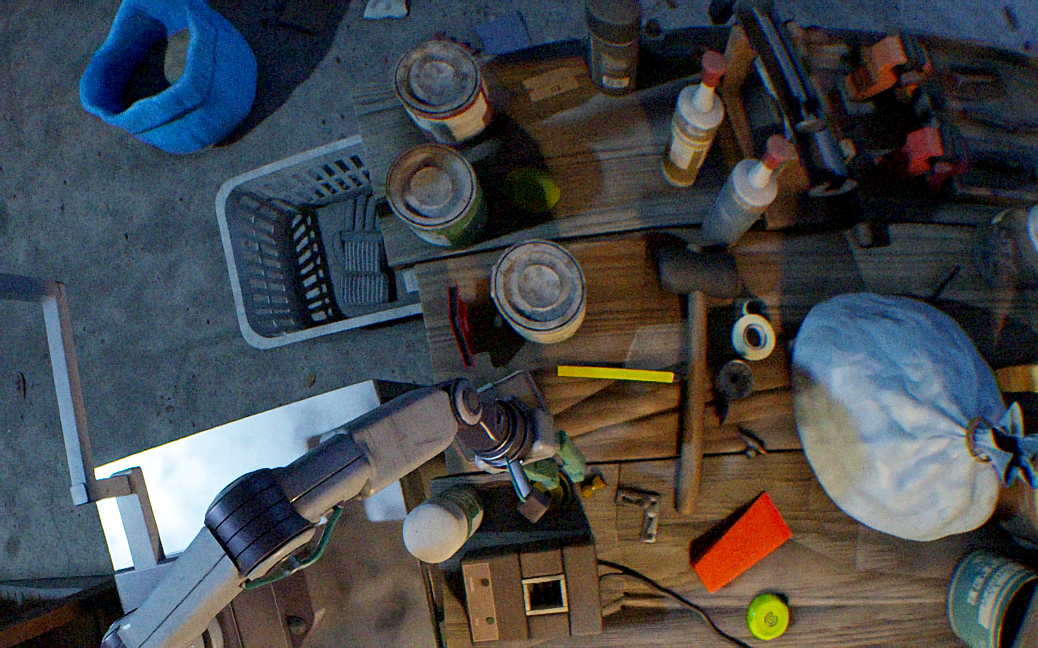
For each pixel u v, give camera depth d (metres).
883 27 0.652
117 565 1.208
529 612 0.796
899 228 0.472
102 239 1.882
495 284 0.682
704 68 0.366
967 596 0.480
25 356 2.127
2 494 2.315
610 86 0.606
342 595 1.009
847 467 0.513
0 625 1.465
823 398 0.515
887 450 0.454
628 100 0.623
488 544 0.873
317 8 1.383
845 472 0.529
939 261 0.448
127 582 0.926
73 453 0.810
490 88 0.708
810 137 0.432
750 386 0.615
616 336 0.725
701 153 0.513
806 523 0.644
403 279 1.467
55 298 0.774
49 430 2.143
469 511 0.761
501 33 1.198
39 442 2.175
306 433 0.979
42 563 2.289
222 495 0.486
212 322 1.776
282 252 1.600
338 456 0.494
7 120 1.952
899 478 0.455
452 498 0.753
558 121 0.679
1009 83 0.251
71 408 0.798
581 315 0.674
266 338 1.440
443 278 0.816
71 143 1.853
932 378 0.388
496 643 0.827
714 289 0.610
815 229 0.545
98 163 1.825
